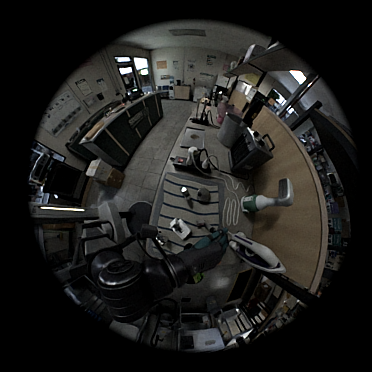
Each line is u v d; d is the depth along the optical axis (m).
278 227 0.203
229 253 0.295
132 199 1.099
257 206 0.275
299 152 0.137
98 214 0.289
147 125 1.421
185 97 2.581
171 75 1.494
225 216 0.356
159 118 1.795
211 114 0.680
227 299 0.571
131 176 1.214
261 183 0.382
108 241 0.097
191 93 2.538
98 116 0.677
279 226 0.200
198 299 0.584
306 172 0.115
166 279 0.052
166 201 0.334
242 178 0.435
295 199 0.157
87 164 0.986
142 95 0.824
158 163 1.366
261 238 0.272
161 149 1.475
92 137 0.379
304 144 1.571
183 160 0.373
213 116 0.666
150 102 1.072
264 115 0.304
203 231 0.314
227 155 0.481
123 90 0.895
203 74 1.446
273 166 0.296
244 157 0.300
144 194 1.161
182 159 0.371
